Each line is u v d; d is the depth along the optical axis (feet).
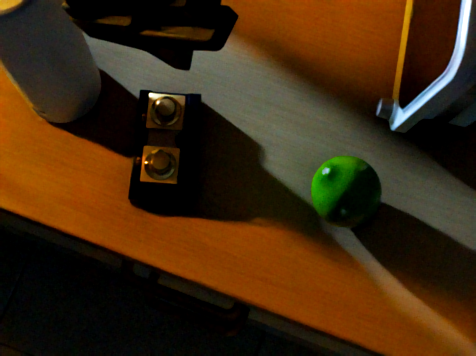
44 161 2.396
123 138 2.411
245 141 2.407
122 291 5.258
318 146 2.403
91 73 2.279
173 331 5.201
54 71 2.065
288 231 2.348
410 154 2.397
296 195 2.371
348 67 2.457
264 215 2.358
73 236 2.367
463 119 2.293
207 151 2.401
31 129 2.418
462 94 2.129
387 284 2.313
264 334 5.199
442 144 2.403
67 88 2.189
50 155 2.400
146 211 2.362
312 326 2.291
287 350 5.172
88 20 1.540
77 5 1.518
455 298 2.304
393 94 2.418
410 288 2.310
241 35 2.481
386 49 2.469
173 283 3.506
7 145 2.407
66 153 2.401
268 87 2.444
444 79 1.984
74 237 2.382
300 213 2.359
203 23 1.407
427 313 2.295
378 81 2.447
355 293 2.308
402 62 2.395
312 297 2.306
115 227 2.352
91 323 5.214
